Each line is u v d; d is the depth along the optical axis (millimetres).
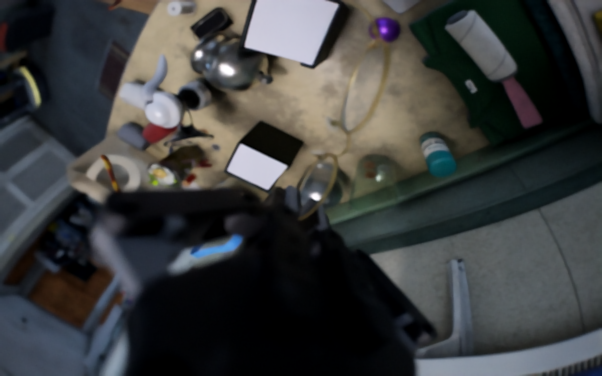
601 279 116
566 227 190
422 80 316
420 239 353
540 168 269
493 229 274
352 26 278
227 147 516
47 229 2063
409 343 70
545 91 236
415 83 323
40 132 2005
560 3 90
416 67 303
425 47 256
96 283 2763
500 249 246
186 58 360
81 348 1509
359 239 463
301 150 480
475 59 220
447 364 93
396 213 445
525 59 217
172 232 51
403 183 470
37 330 1144
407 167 453
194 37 310
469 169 364
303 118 420
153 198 54
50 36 1036
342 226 536
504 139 322
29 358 566
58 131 2039
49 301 2032
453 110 339
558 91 225
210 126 478
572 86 178
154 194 55
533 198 247
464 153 395
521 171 295
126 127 485
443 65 267
